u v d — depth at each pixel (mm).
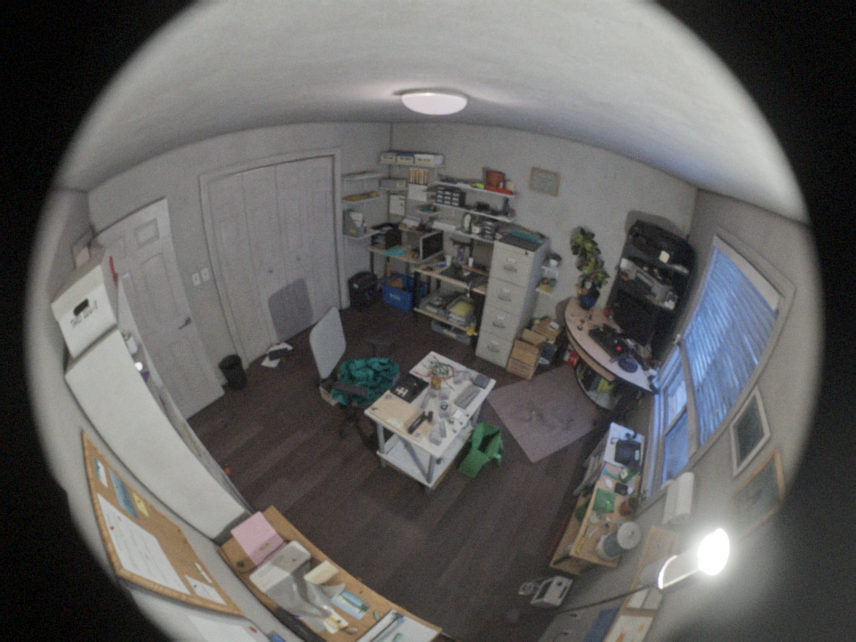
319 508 1849
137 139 545
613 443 1746
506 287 2810
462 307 3584
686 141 568
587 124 1202
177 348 2011
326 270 3568
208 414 2372
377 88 1047
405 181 3616
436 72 748
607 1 98
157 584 199
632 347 2301
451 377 2089
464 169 3143
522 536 1725
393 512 1895
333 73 703
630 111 609
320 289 3603
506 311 2929
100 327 450
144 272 1527
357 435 2447
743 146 230
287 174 2556
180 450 776
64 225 379
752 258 708
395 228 3885
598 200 2465
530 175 2742
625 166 2110
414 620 779
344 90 1035
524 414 2712
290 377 2937
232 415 2425
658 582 332
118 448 503
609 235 2562
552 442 2435
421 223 3773
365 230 3514
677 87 235
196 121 837
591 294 2744
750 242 729
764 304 599
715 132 303
